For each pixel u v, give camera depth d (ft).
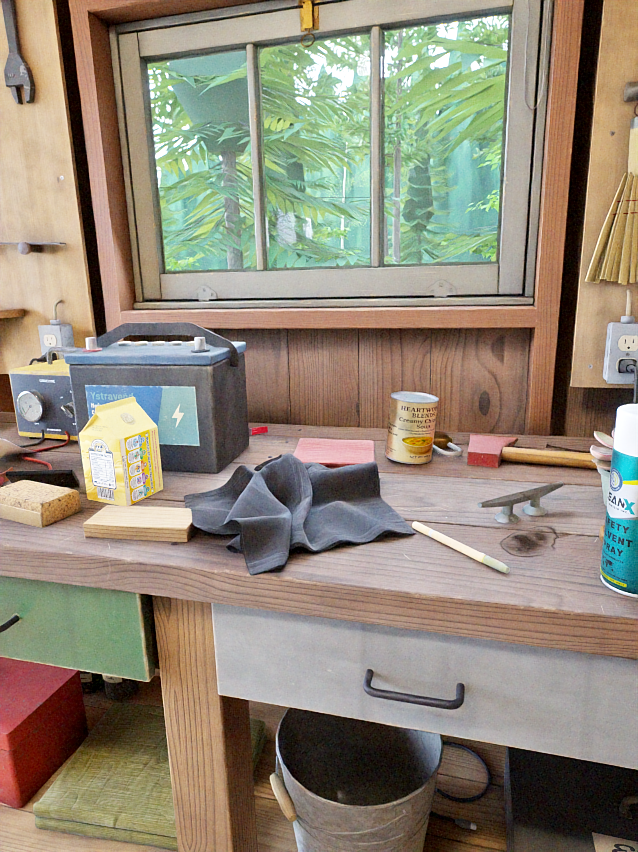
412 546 2.323
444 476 3.115
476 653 2.048
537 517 2.561
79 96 4.390
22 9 3.995
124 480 2.766
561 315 3.884
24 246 4.257
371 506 2.708
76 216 4.268
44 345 4.428
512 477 3.056
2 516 2.710
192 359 3.072
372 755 3.660
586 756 2.033
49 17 3.960
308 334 4.374
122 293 4.430
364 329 4.254
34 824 3.674
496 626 1.939
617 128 3.265
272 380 4.541
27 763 3.806
